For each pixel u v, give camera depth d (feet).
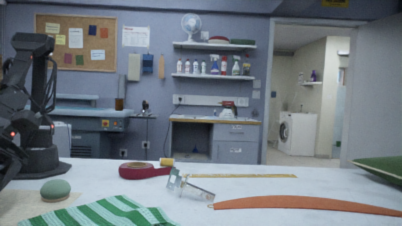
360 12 9.208
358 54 9.405
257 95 9.552
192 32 8.808
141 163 2.975
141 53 9.410
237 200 2.240
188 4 9.070
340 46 15.910
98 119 7.906
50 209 1.941
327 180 3.007
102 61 9.356
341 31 14.829
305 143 16.611
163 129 9.613
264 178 2.976
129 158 9.662
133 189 2.444
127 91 9.492
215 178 2.895
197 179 2.831
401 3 9.013
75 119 7.892
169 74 9.481
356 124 9.397
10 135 1.956
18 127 1.960
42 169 2.723
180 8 9.078
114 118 7.756
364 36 9.177
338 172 3.383
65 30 9.257
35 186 2.409
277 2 8.429
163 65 9.273
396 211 2.151
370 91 8.871
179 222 1.838
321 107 16.143
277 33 15.875
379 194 2.606
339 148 20.370
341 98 21.411
